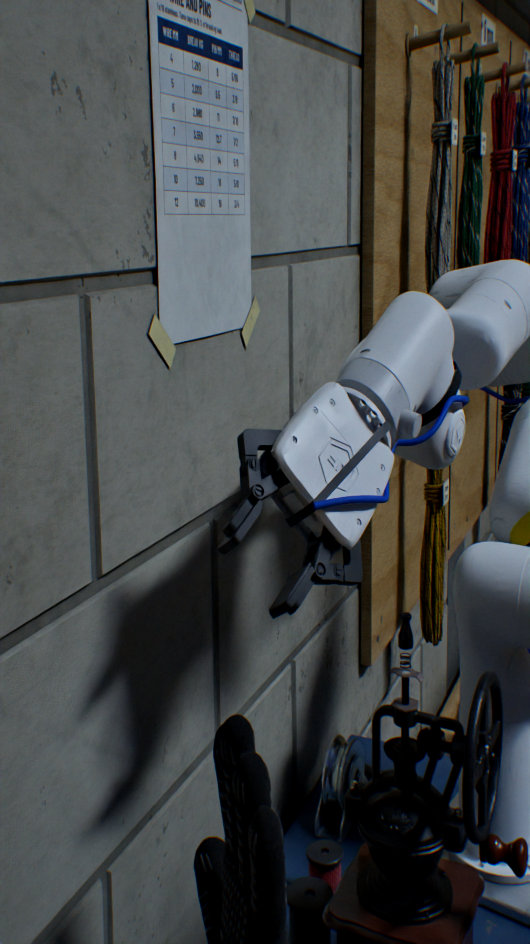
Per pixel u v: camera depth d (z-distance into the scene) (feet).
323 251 4.356
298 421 2.725
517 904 3.618
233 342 3.526
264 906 2.277
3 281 2.351
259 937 2.317
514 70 6.399
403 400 2.893
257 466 2.683
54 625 2.623
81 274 2.641
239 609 3.707
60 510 2.609
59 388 2.575
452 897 3.119
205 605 3.440
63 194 2.551
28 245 2.430
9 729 2.470
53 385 2.550
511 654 3.699
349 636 4.975
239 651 3.731
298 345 4.111
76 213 2.606
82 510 2.703
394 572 5.421
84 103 2.619
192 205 3.171
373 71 4.623
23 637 2.518
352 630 5.016
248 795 2.300
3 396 2.371
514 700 3.655
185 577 3.288
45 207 2.485
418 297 3.065
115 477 2.845
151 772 3.151
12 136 2.358
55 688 2.639
